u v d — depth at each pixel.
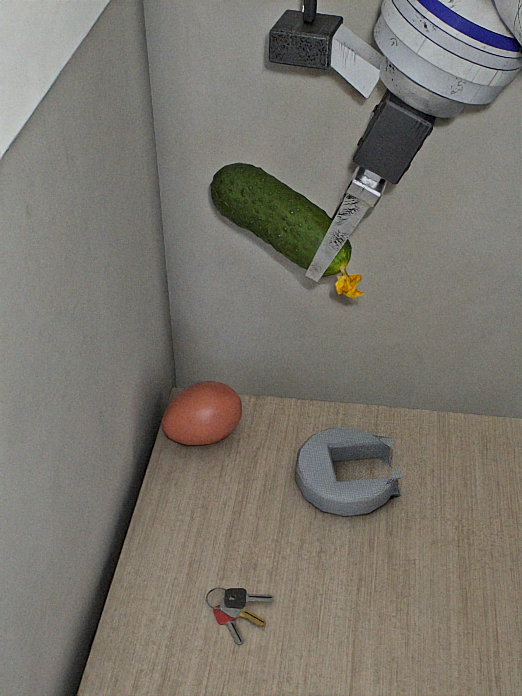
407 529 0.843
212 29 0.799
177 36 0.807
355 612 0.778
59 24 0.334
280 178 0.882
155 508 0.862
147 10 0.797
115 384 0.805
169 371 1.024
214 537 0.837
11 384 0.567
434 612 0.778
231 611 0.775
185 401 0.891
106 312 0.758
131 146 0.792
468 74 0.593
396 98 0.632
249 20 0.790
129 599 0.789
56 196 0.618
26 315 0.582
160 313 0.956
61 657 0.717
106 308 0.757
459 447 0.919
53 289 0.627
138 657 0.748
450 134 0.831
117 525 0.854
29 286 0.583
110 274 0.761
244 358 1.030
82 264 0.685
